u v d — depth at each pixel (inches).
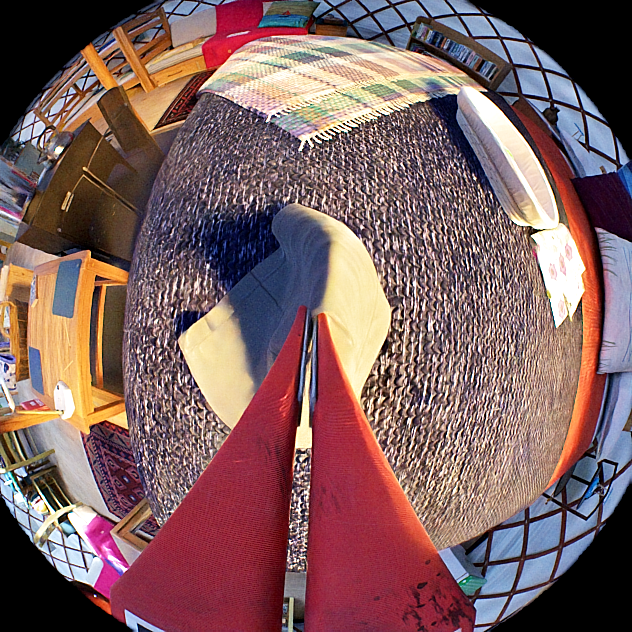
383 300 7.79
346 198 10.10
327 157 10.23
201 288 9.70
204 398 9.44
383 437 9.53
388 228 10.06
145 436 9.30
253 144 10.21
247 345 9.53
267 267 9.77
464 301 9.97
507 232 10.33
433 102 10.97
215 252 9.81
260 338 9.49
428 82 10.92
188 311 9.63
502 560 16.55
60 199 16.15
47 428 30.63
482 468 9.49
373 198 10.14
